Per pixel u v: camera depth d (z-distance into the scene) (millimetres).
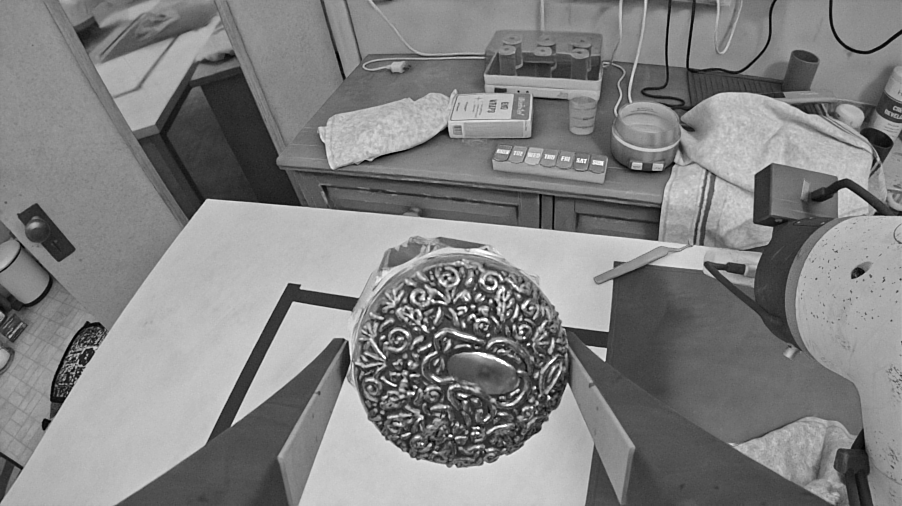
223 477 72
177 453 553
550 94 909
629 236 813
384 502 496
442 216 915
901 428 177
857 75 843
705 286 631
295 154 904
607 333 605
